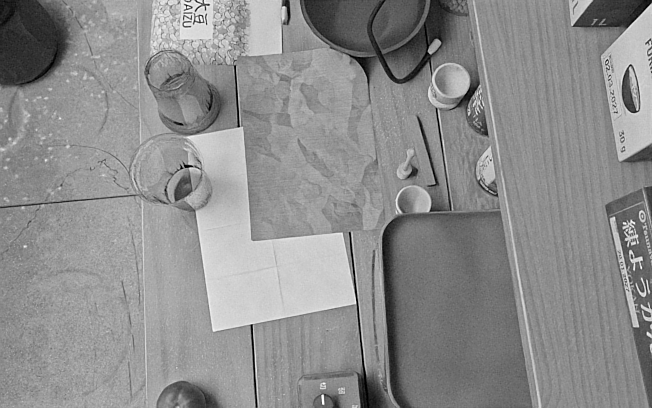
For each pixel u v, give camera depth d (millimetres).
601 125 474
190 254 893
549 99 479
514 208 459
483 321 644
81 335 1646
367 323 870
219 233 899
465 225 668
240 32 959
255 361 859
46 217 1720
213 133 934
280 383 852
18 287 1675
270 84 952
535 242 453
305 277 884
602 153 468
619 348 435
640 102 429
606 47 489
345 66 946
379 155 926
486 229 667
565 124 474
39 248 1700
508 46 489
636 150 439
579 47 489
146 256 892
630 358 434
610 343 436
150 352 861
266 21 976
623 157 458
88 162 1756
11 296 1670
